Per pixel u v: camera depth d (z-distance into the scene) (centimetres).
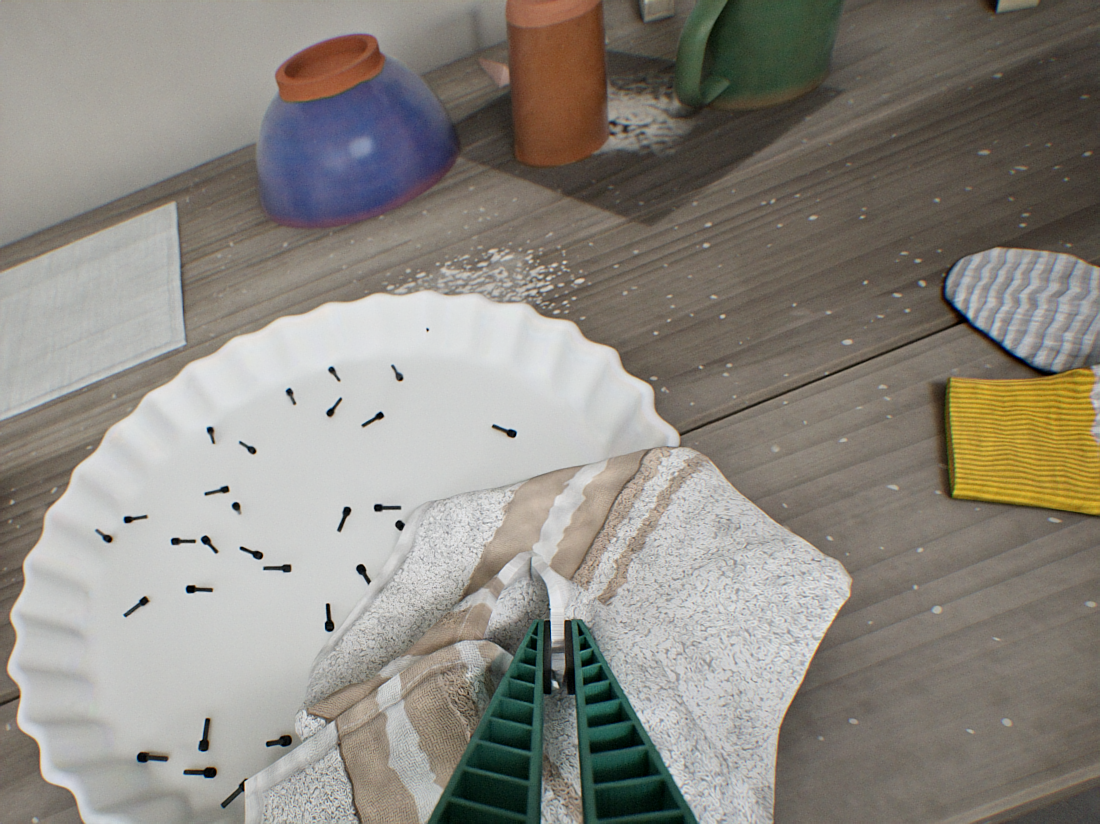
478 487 28.6
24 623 27.4
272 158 46.3
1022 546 22.4
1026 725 19.4
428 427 31.5
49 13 49.8
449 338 33.7
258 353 35.7
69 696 26.2
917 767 19.4
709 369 30.4
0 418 42.6
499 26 58.6
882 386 27.5
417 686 18.0
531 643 18.8
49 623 28.3
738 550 19.6
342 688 20.7
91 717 26.1
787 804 19.7
